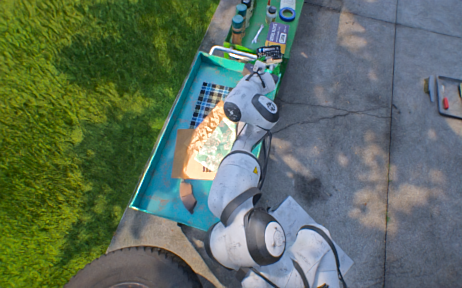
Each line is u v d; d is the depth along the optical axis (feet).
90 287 3.503
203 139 3.617
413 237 5.486
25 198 5.430
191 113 3.796
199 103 3.860
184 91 3.762
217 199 1.843
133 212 5.517
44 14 7.647
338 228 5.511
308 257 2.202
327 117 6.609
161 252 3.798
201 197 3.306
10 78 6.697
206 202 3.282
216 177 2.001
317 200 5.741
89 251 5.107
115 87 6.709
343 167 6.074
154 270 3.593
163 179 3.385
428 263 5.293
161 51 7.187
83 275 3.556
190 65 7.093
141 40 7.492
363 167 6.089
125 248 3.758
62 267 4.985
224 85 4.014
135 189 5.717
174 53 7.111
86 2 7.779
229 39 5.332
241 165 2.005
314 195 5.785
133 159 6.000
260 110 2.515
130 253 3.690
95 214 5.459
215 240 1.920
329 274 2.308
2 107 6.446
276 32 5.139
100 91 6.687
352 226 5.537
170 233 5.370
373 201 5.769
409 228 5.558
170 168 3.449
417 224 5.597
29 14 7.734
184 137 3.625
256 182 2.048
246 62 6.078
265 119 2.525
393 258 5.307
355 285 5.086
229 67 4.109
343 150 6.250
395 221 5.607
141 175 5.812
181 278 3.578
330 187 5.870
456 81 7.157
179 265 3.719
